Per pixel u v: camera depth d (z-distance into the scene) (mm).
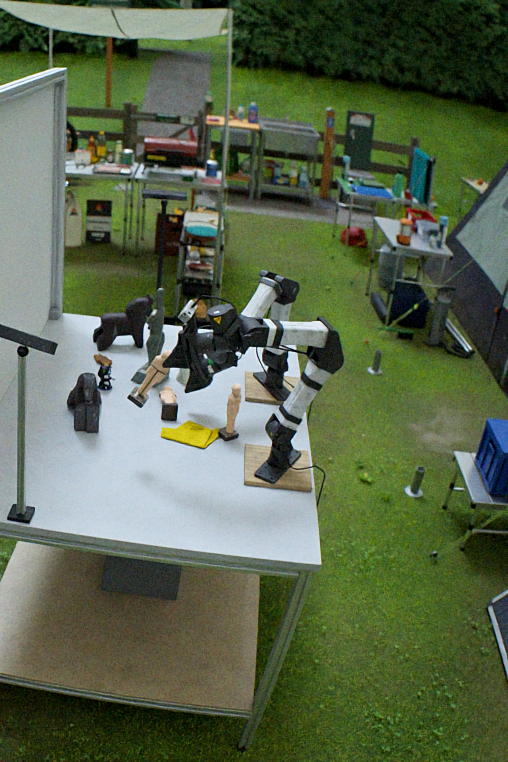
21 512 1956
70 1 12968
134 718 2301
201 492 2044
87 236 6820
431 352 4782
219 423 2371
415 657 2396
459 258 5754
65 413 2442
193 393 2551
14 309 2548
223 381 2626
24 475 1903
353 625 2600
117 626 2404
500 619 2429
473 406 4083
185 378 2607
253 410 2440
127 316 2826
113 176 6194
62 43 13378
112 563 2505
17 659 2282
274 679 1958
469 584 2687
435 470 3503
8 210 2329
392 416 4017
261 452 2186
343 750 2069
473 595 2644
